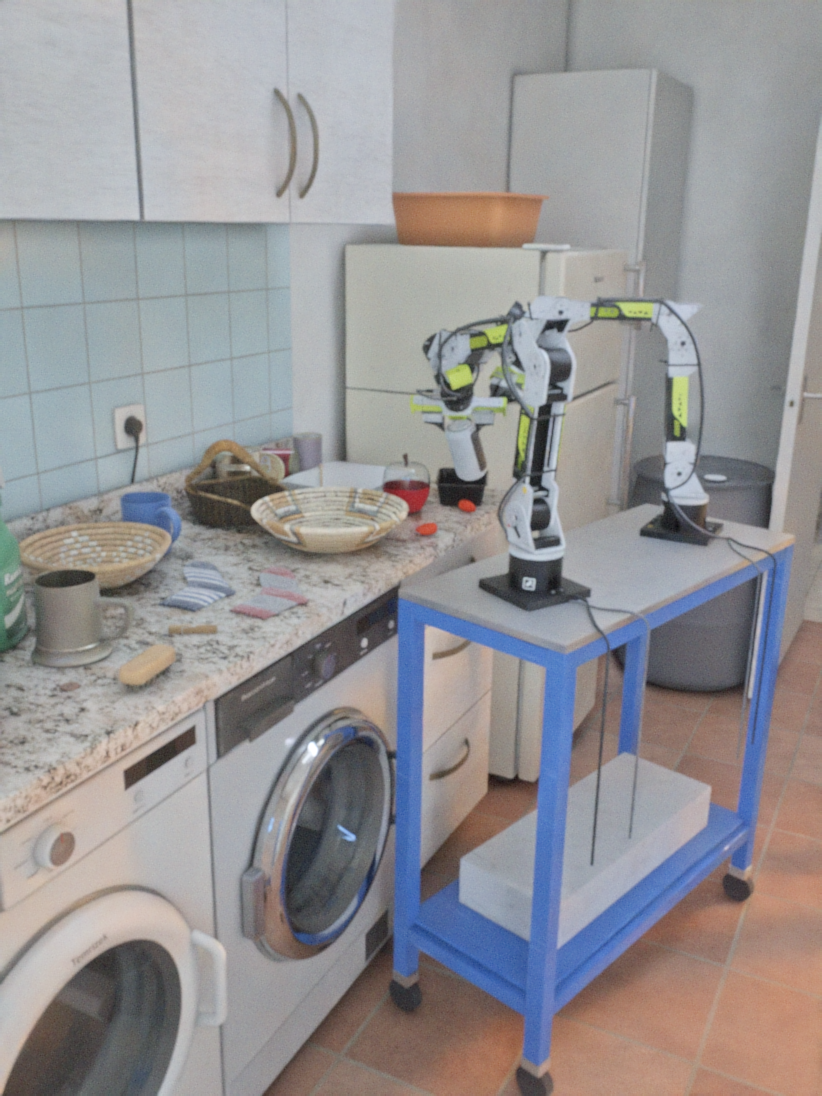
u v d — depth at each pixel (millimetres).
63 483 1958
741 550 2038
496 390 2084
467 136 3291
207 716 1507
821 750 3102
